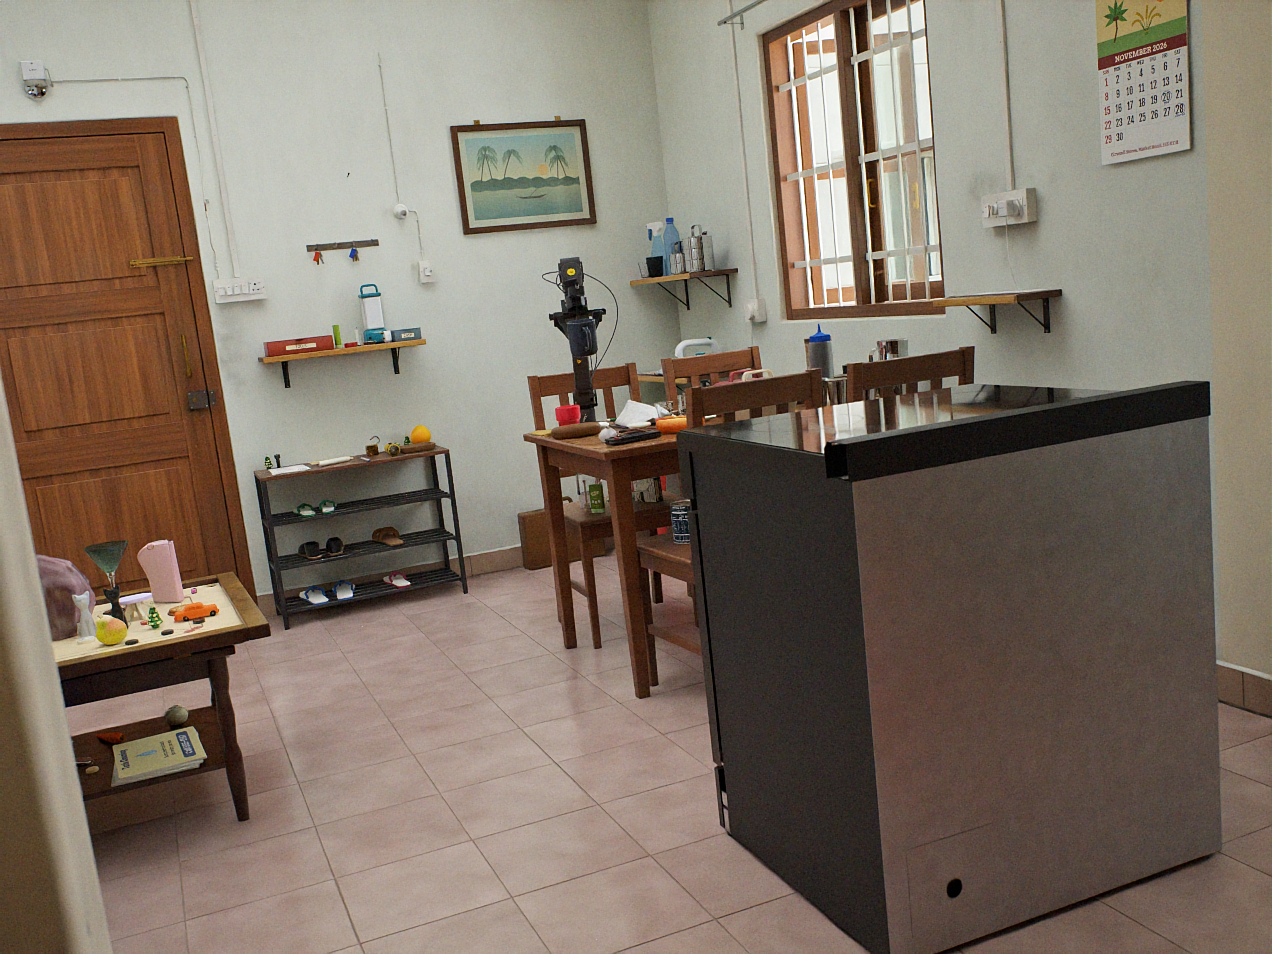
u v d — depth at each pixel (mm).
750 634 2313
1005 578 2012
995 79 3420
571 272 3541
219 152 4759
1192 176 2857
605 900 2370
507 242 5269
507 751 3217
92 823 3038
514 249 5284
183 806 3083
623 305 5514
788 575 2127
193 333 4807
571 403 5466
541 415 4315
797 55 4581
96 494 4733
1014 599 2024
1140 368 3100
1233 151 2743
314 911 2455
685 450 2445
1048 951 2036
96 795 2821
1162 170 2935
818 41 4294
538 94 5252
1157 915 2108
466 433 5288
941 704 1989
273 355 4759
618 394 5552
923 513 1934
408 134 5052
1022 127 3352
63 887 653
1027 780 2078
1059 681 2081
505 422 5353
